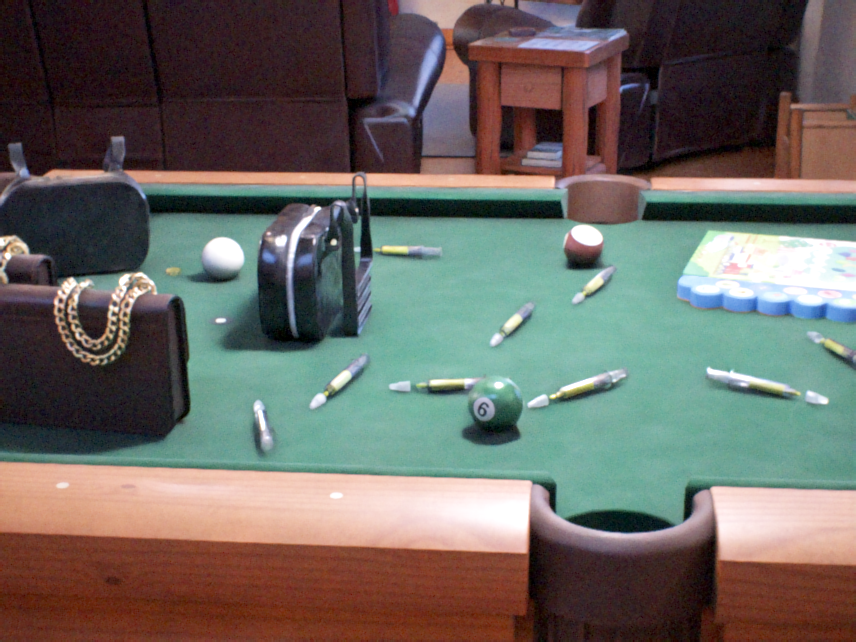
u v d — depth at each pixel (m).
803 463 1.358
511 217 2.208
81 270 1.945
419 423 1.460
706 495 1.195
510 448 1.400
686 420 1.459
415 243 2.084
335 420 1.470
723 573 1.126
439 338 1.700
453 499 1.192
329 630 1.229
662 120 5.633
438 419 1.470
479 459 1.376
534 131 5.363
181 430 1.450
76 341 1.424
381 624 1.221
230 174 2.308
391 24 5.510
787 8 5.806
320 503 1.188
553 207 2.182
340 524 1.166
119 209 1.930
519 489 1.208
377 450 1.399
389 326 1.742
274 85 4.874
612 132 5.205
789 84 6.064
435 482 1.223
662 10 5.317
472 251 2.042
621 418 1.466
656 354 1.641
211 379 1.583
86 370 1.431
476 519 1.161
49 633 1.259
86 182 1.911
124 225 1.939
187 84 4.877
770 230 2.129
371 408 1.499
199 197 2.228
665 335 1.701
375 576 1.159
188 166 5.013
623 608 1.136
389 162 4.988
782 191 2.171
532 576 1.178
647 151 5.616
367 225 1.777
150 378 1.417
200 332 1.729
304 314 1.655
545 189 2.202
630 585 1.129
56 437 1.436
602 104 5.180
